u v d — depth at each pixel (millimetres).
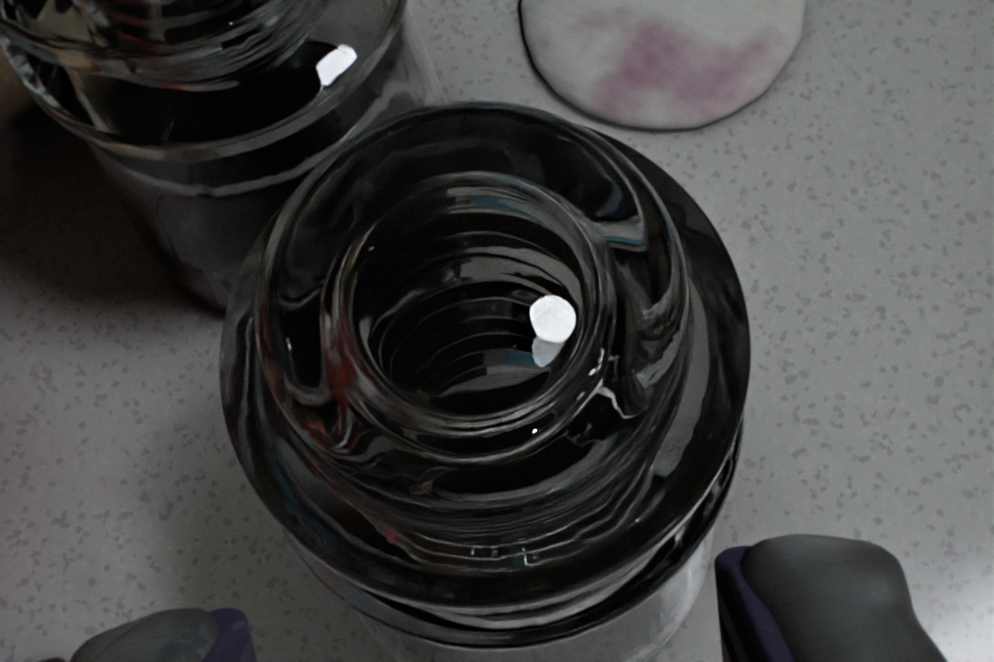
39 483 240
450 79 260
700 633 221
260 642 227
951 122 247
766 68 250
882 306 236
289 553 232
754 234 243
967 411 229
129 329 249
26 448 243
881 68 252
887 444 228
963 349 233
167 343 247
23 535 237
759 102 252
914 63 251
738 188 246
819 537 100
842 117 249
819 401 232
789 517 226
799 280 239
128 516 237
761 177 247
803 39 255
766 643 87
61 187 260
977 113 247
